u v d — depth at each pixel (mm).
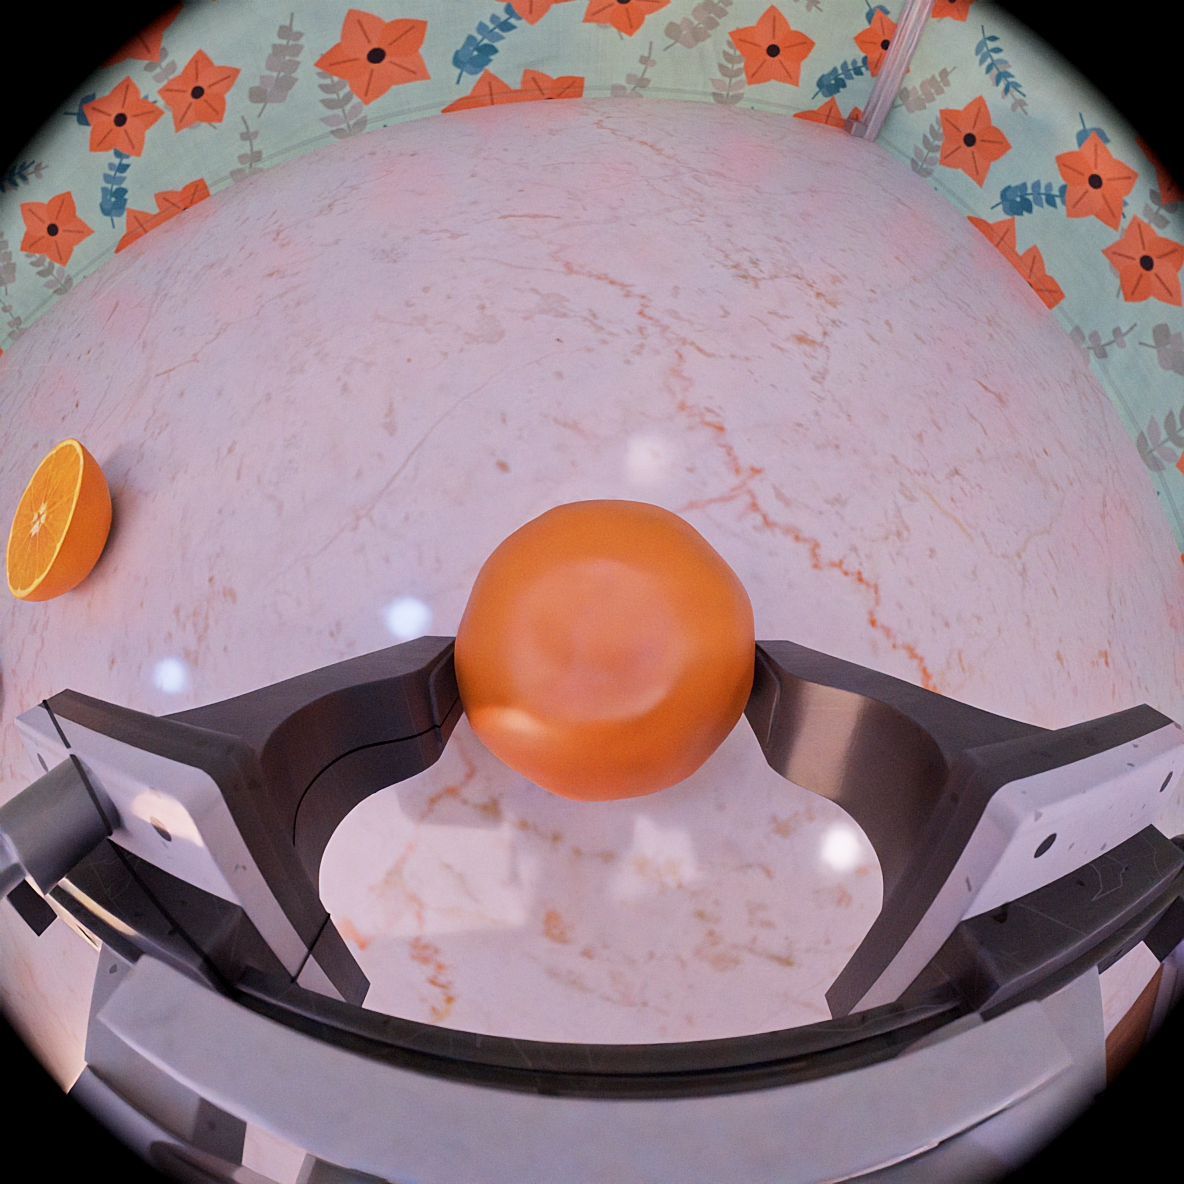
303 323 159
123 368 158
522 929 102
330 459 139
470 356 152
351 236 180
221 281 175
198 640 120
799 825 112
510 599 77
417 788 112
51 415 152
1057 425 165
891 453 148
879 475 144
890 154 275
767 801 114
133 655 117
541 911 104
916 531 139
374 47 163
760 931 103
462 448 141
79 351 168
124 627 119
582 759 72
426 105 232
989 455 152
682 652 72
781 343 160
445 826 110
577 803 113
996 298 198
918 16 115
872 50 179
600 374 151
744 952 101
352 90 194
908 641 127
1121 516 152
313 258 175
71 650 115
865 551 135
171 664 117
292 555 129
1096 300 161
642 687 71
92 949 79
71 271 189
